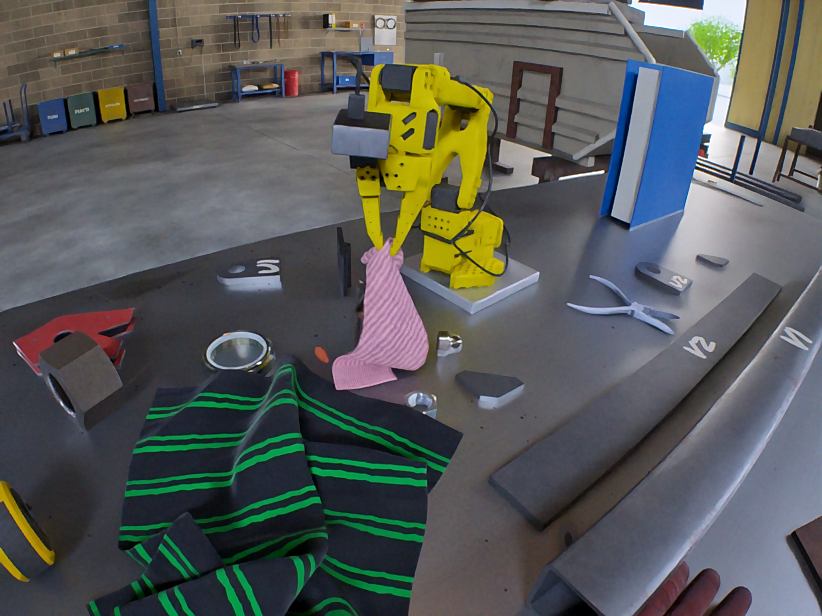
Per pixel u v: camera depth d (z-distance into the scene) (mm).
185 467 363
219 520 323
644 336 541
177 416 400
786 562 268
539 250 745
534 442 399
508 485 348
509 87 2889
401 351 457
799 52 8007
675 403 423
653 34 2783
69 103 6842
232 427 405
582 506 339
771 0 8075
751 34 8905
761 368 388
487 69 3027
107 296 597
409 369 475
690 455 303
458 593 282
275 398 388
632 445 379
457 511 340
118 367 470
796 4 7565
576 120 2573
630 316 580
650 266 690
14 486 325
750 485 339
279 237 765
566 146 2696
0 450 355
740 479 281
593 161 2810
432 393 455
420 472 334
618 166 853
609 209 903
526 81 2786
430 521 332
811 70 7917
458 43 3169
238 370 449
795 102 8571
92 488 336
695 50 2569
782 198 3245
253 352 503
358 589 282
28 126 6931
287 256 705
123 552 292
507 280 620
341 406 435
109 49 7071
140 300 590
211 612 234
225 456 377
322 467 361
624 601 215
